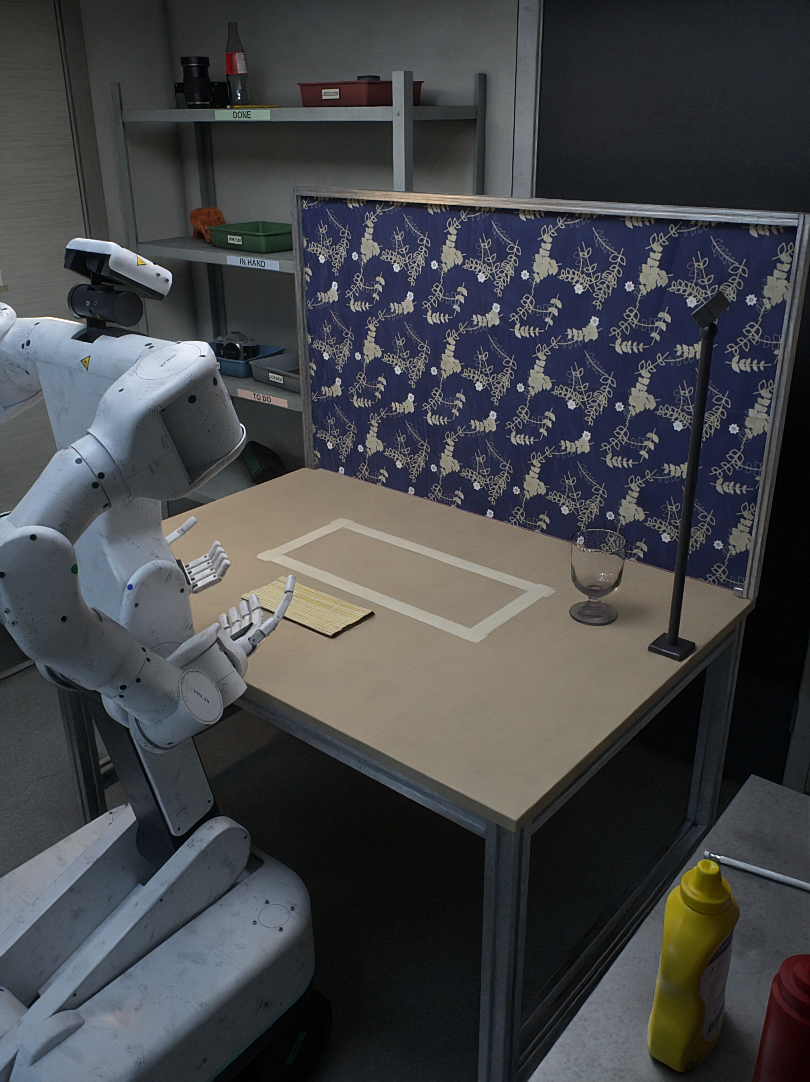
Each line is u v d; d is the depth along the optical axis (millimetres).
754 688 2418
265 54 2717
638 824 2386
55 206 2773
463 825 1382
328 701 1558
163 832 1617
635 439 1931
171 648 1425
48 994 1462
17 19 2559
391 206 2141
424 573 1983
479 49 2307
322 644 1724
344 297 2319
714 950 785
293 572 1994
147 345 1247
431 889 2195
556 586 1923
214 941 1583
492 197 1946
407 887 2202
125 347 1259
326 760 2634
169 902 1578
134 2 2810
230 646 1364
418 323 2197
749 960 943
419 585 1934
